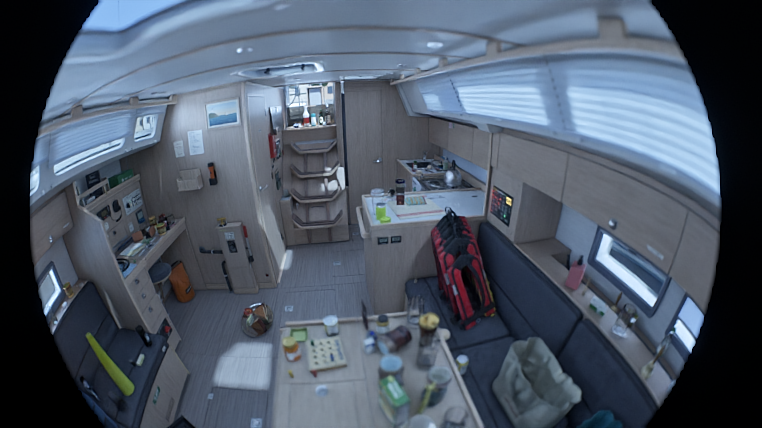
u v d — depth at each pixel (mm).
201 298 2458
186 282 2364
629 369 628
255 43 820
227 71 1316
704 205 355
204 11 420
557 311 1140
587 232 1404
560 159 1151
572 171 1077
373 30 817
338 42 986
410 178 3213
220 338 1994
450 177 2741
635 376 579
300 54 1175
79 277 1152
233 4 430
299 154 3660
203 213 2311
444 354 1114
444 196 2423
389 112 3553
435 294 1897
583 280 1384
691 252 425
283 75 1942
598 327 904
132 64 570
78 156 1295
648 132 475
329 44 1012
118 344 1177
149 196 2147
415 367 1059
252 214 2392
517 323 1467
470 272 1761
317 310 2411
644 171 642
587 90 666
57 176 694
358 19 680
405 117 3607
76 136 794
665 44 192
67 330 721
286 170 3594
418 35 885
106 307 1272
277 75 1839
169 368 1341
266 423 1331
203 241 2411
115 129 1215
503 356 1320
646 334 831
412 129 3681
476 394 1124
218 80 1608
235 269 2478
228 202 2315
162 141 1994
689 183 359
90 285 1138
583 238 1442
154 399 1032
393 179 3910
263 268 2611
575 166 1052
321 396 924
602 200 903
